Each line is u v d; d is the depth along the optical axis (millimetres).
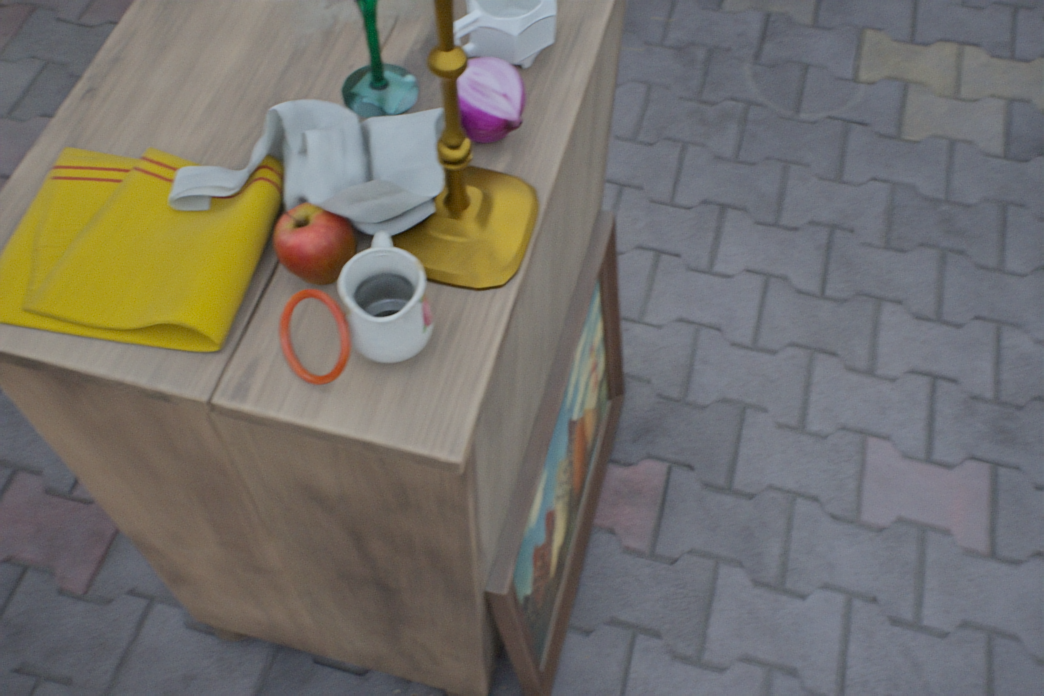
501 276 816
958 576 1576
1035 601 1558
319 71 947
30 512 1623
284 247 778
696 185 1983
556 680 1488
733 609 1546
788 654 1511
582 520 1573
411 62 955
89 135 903
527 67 952
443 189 835
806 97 2107
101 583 1564
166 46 962
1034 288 1859
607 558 1585
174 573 1271
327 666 1499
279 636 1402
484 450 849
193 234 808
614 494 1643
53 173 871
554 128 912
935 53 2173
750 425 1709
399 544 971
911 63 2158
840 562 1586
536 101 930
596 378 1532
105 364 781
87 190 862
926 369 1768
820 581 1569
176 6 990
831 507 1633
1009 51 2178
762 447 1687
